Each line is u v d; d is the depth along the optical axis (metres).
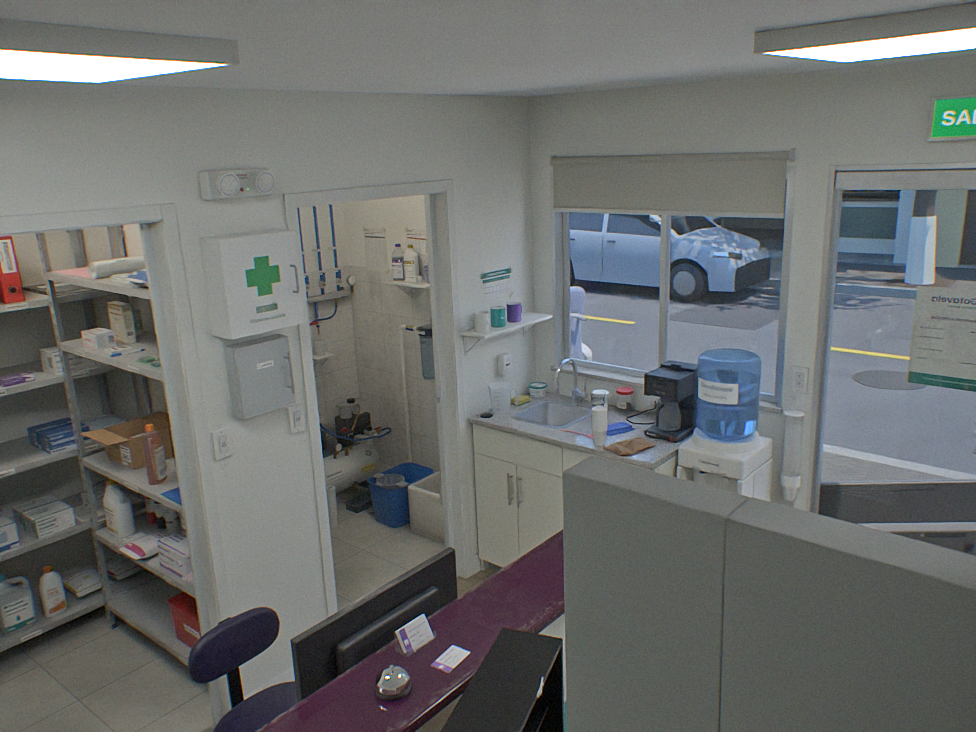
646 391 3.770
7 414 4.021
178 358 2.948
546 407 4.385
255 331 3.007
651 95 3.778
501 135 4.103
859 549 0.474
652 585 0.568
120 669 3.763
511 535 4.225
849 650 0.484
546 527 4.048
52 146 2.524
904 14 1.664
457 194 3.918
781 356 3.653
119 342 3.677
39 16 1.313
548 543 2.493
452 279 3.958
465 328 4.101
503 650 1.839
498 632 2.056
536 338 4.560
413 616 2.115
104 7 1.239
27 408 4.085
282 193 3.166
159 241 2.842
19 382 3.667
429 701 1.817
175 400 3.016
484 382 4.279
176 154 2.821
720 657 0.545
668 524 0.548
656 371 3.787
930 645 0.453
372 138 3.469
